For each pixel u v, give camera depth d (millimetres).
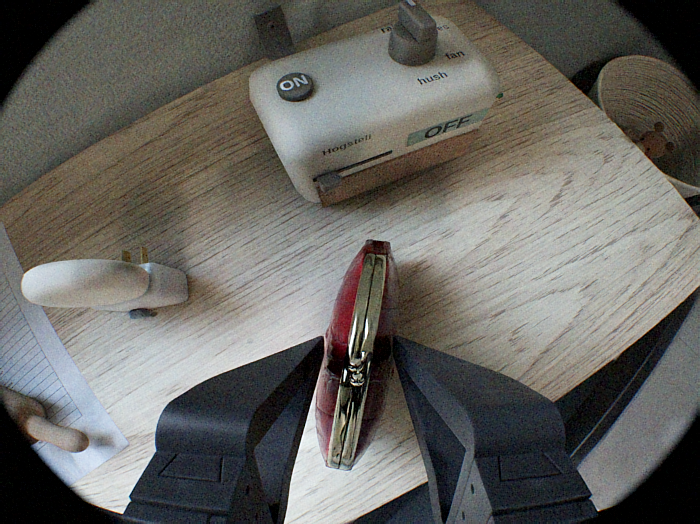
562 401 530
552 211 230
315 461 195
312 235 231
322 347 136
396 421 200
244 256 229
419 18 139
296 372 97
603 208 230
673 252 220
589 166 239
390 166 204
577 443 232
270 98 163
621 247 222
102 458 196
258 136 253
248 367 94
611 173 237
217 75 283
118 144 256
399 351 126
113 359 213
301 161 166
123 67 227
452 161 242
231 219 236
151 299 185
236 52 271
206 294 223
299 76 159
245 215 237
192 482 55
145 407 205
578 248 223
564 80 259
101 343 216
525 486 54
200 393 73
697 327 228
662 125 717
